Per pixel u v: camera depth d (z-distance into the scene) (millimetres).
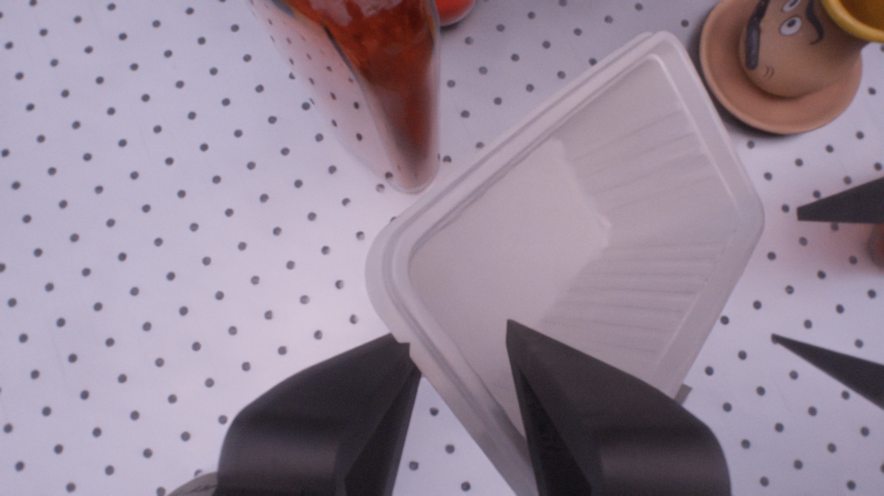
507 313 219
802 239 297
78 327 280
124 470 269
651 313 189
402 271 109
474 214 218
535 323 227
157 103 300
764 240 294
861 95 308
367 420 81
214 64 304
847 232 295
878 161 302
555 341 115
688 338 170
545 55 308
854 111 306
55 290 283
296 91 302
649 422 70
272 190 293
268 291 285
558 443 105
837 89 298
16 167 293
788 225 295
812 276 291
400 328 114
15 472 268
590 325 203
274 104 301
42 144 295
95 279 284
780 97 300
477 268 214
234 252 287
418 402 277
